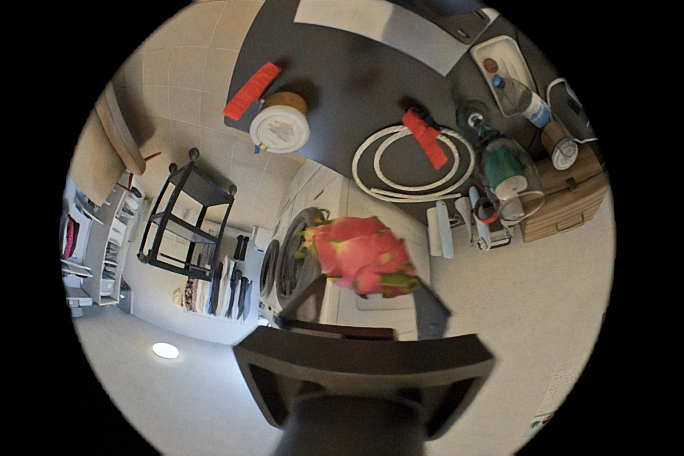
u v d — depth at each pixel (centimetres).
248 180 151.1
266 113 15.8
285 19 7.0
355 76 15.9
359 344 5.4
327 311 42.3
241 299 226.0
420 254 74.8
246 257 295.3
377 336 6.3
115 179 53.1
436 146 16.1
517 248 44.5
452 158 26.6
